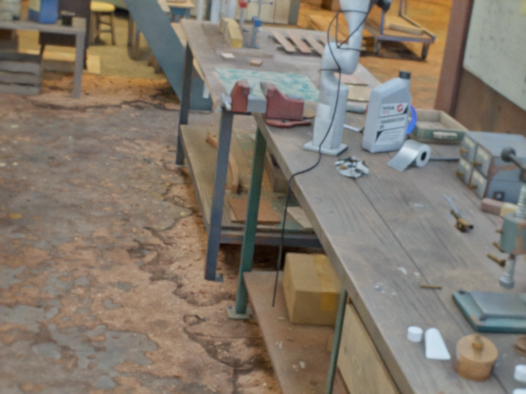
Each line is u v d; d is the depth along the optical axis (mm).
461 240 2804
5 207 5048
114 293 4289
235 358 3881
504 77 3569
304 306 3757
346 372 2580
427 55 9791
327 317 3777
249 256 4145
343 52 3326
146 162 5951
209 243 4435
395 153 3522
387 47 10123
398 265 2585
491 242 2818
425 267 2594
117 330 3987
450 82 4050
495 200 3122
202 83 7065
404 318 2299
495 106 3689
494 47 3669
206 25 5562
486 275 2591
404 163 3359
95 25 8659
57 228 4874
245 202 4706
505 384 2066
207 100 7110
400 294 2419
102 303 4190
